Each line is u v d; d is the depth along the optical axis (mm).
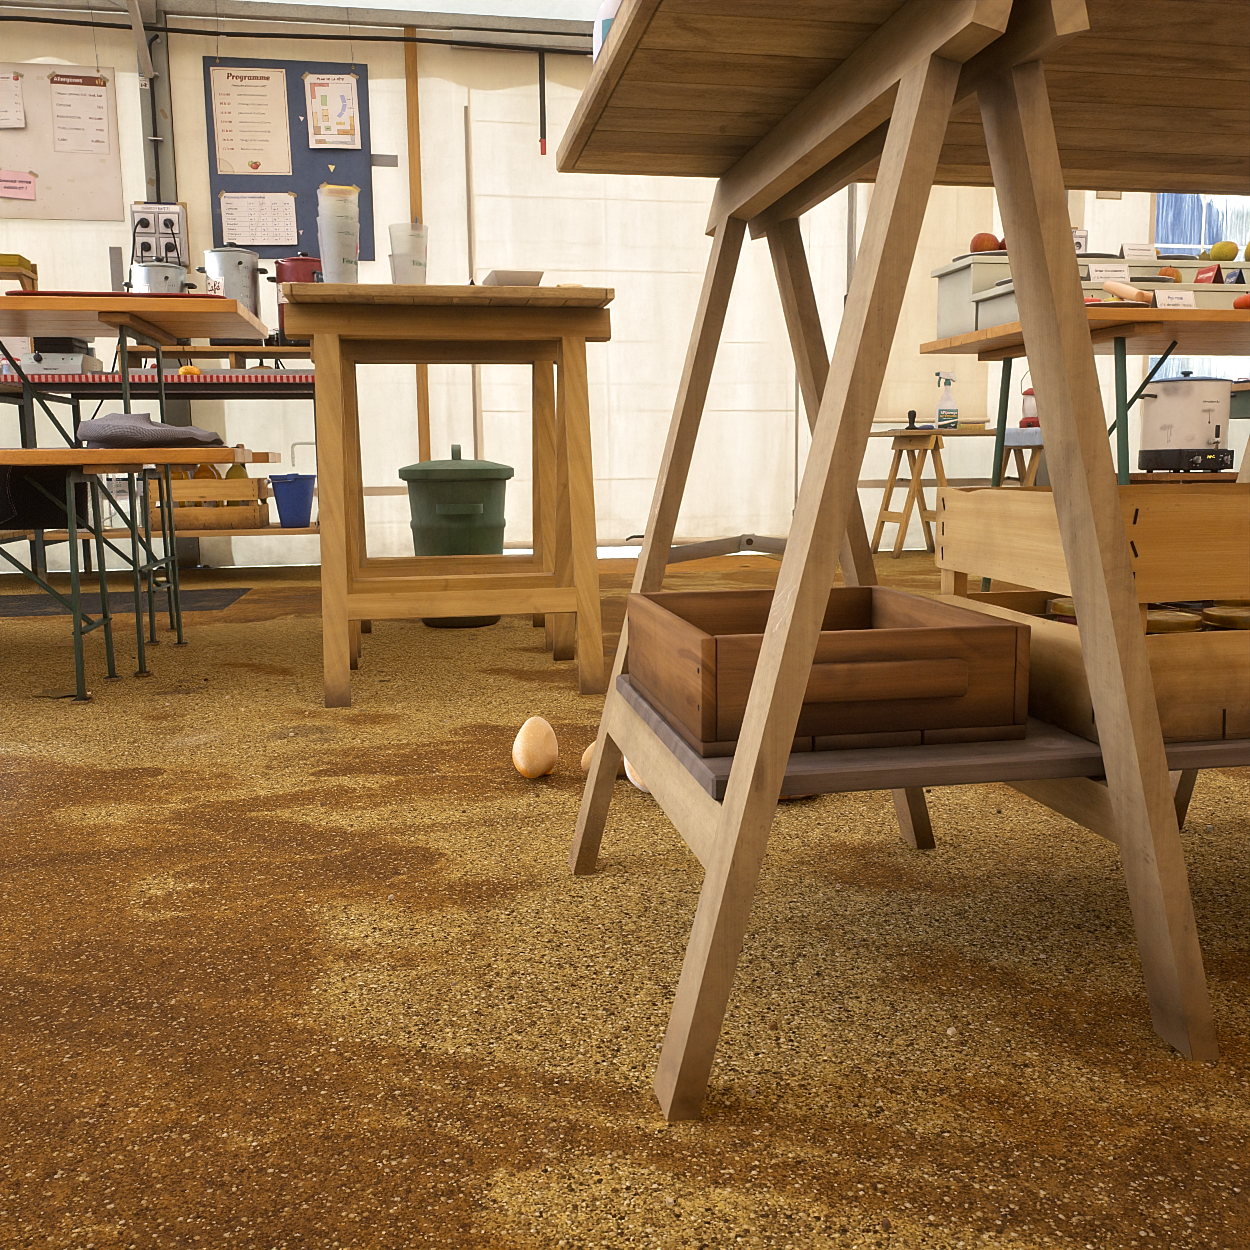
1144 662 783
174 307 2291
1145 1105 778
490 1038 878
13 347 4582
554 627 2521
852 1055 847
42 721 1983
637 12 779
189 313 2320
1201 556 861
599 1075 823
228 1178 709
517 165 4988
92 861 1283
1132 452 5696
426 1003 936
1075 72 913
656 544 1191
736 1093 798
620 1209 675
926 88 703
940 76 704
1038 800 960
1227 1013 905
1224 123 1058
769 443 5350
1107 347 3153
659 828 1376
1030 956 1012
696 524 5335
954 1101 785
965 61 701
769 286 5253
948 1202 679
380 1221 667
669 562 1246
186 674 2431
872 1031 882
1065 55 874
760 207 1104
